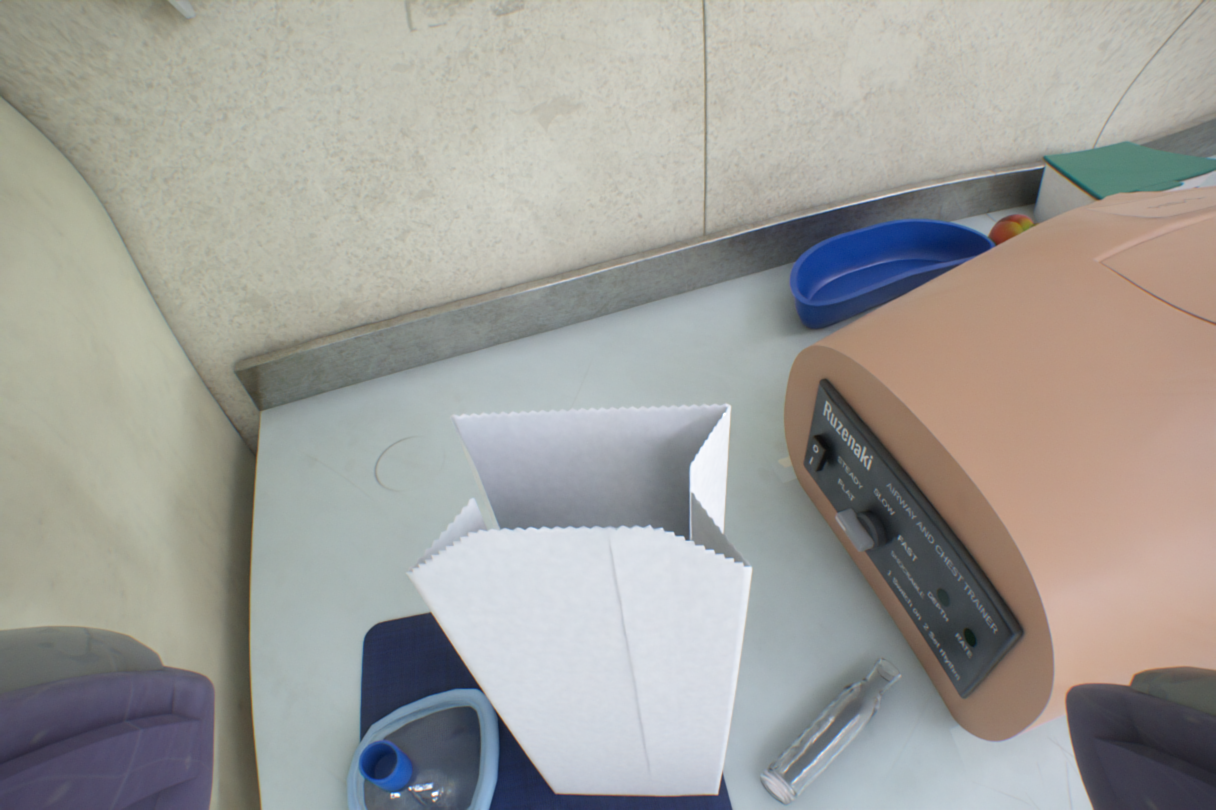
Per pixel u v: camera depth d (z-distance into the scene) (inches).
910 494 15.03
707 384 25.11
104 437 16.80
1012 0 23.90
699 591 7.72
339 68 19.42
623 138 24.04
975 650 13.90
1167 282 14.53
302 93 19.56
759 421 23.57
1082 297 14.97
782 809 15.05
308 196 22.00
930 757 15.29
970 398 14.16
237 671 20.89
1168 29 27.54
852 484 17.58
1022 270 16.41
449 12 19.31
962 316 15.84
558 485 10.56
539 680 10.02
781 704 16.88
